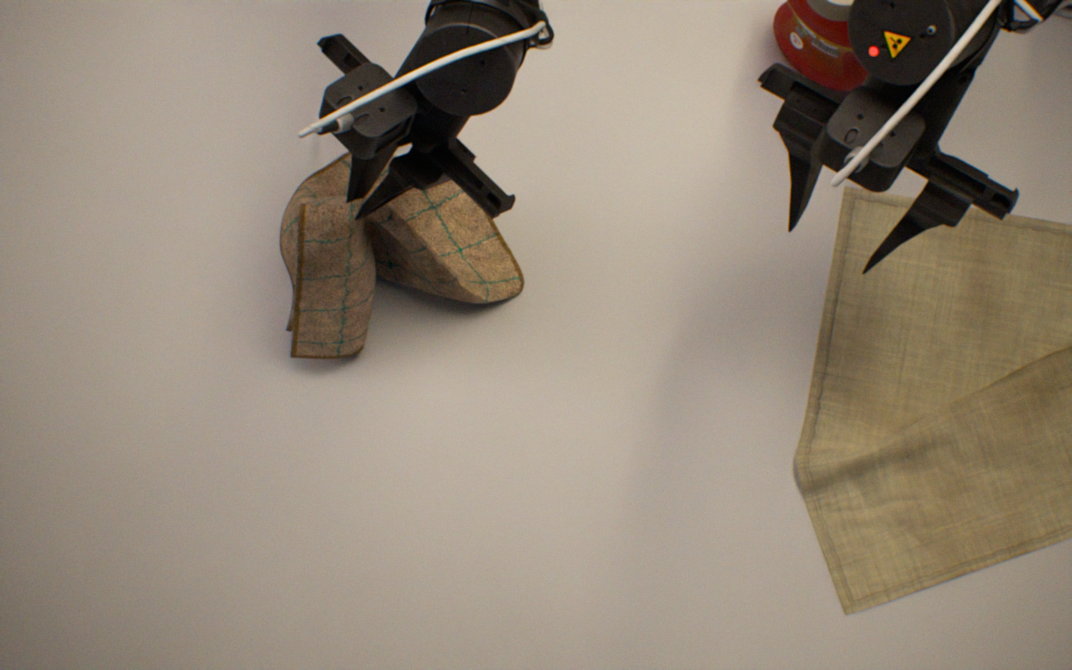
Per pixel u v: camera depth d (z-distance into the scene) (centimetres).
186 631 122.9
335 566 123.0
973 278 123.5
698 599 120.7
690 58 128.4
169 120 130.5
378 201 108.7
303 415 125.3
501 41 92.6
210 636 122.7
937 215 93.9
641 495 122.4
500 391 124.6
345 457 124.5
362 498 123.8
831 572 120.2
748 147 126.7
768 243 125.2
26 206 130.0
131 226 129.1
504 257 125.8
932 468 120.9
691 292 124.9
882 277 124.0
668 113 127.7
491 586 121.9
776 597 120.3
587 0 129.9
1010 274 123.3
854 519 120.8
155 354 127.0
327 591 122.7
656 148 127.2
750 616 120.2
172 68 131.3
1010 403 120.3
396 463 124.1
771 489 121.8
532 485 123.1
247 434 125.4
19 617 124.0
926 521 120.4
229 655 122.3
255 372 126.2
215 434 125.5
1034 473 120.5
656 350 124.3
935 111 92.4
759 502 121.7
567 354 124.7
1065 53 126.3
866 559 120.2
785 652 119.5
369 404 125.1
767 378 123.3
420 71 91.3
